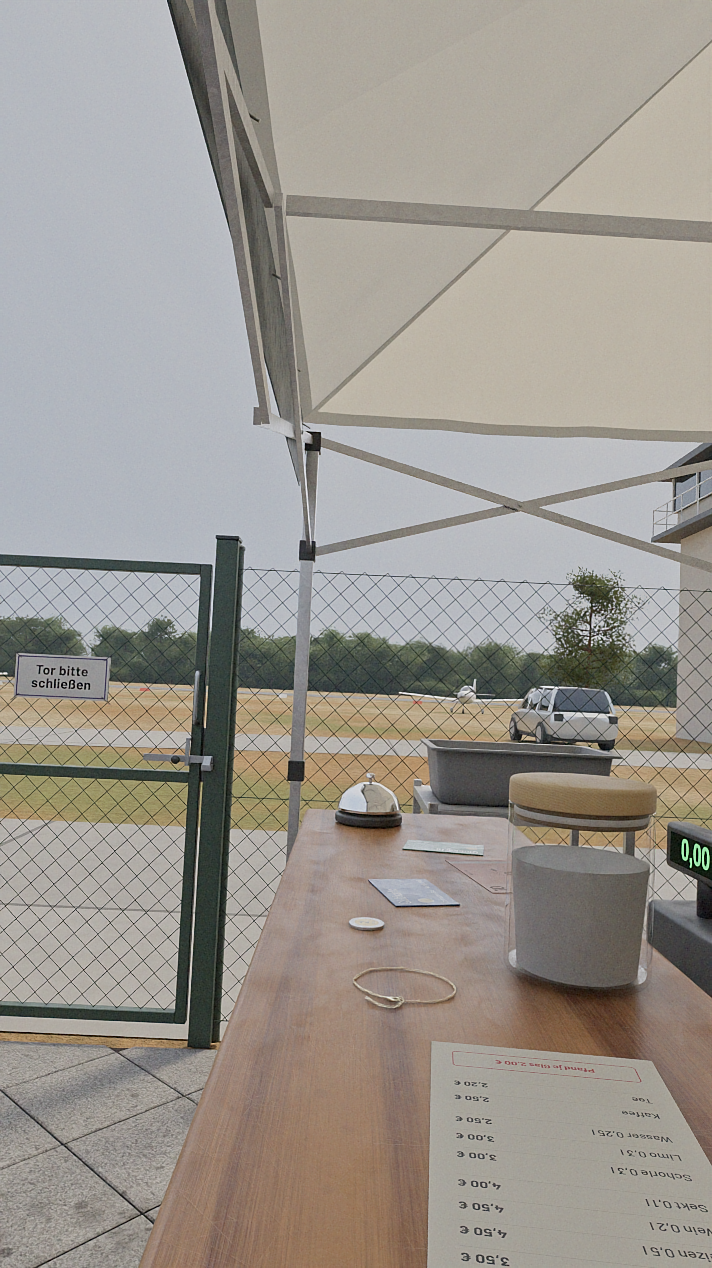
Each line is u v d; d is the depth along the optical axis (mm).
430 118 1619
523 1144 313
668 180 2205
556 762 2271
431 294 2464
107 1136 2297
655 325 2542
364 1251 250
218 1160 294
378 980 481
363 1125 322
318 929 575
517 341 2601
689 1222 271
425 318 2566
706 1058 397
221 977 2939
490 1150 307
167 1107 2466
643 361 2646
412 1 1300
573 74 1741
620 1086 363
